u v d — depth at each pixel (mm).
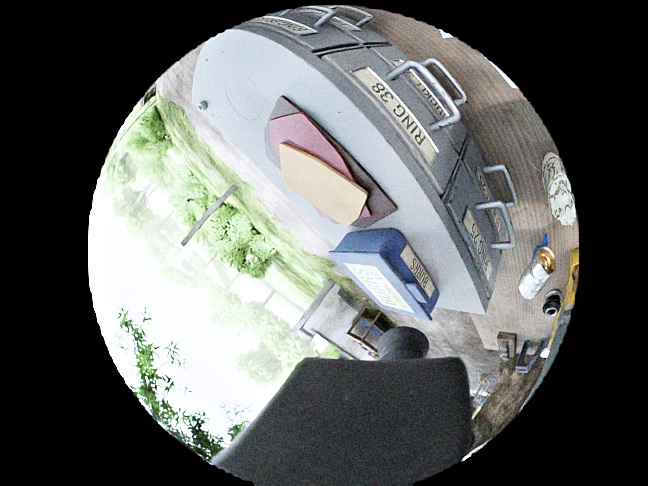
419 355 76
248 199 3621
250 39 70
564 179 69
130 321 3066
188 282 26553
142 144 3155
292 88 104
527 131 106
